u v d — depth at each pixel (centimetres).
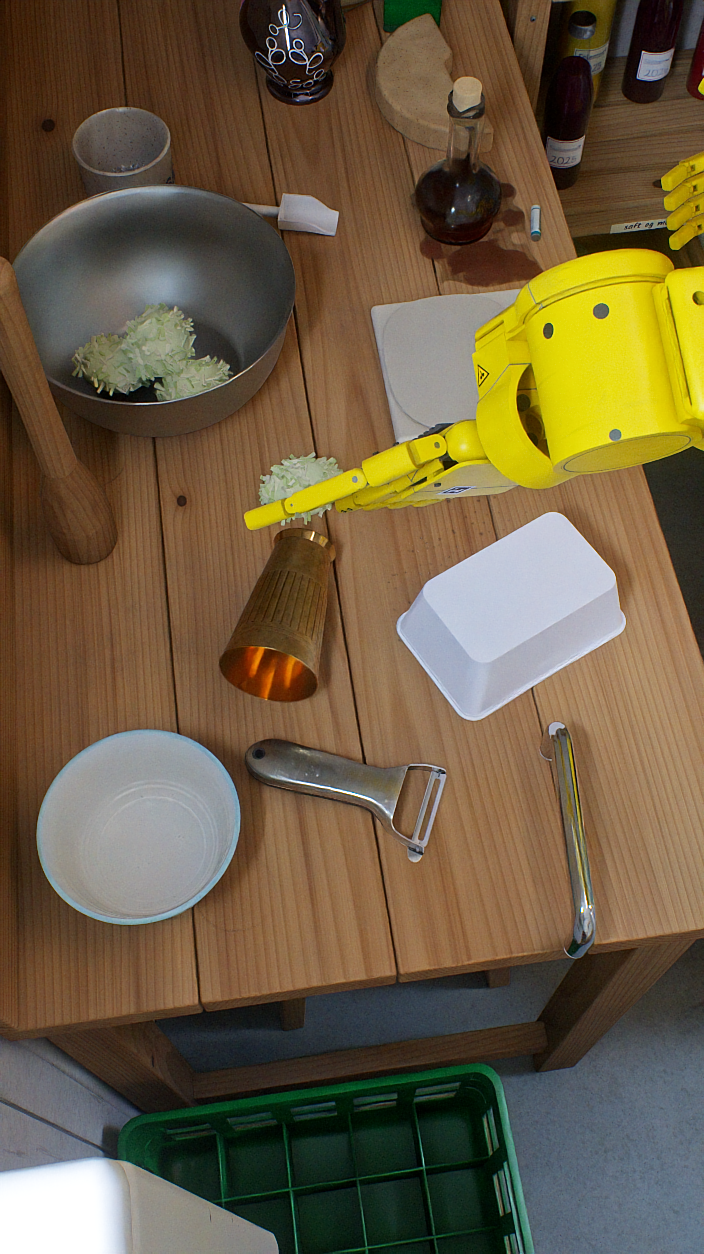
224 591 108.0
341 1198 146.5
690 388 58.2
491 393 67.3
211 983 92.0
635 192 180.8
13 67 141.0
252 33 130.4
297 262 126.4
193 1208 30.4
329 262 126.4
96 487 103.2
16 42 143.0
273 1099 126.7
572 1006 138.0
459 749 100.8
